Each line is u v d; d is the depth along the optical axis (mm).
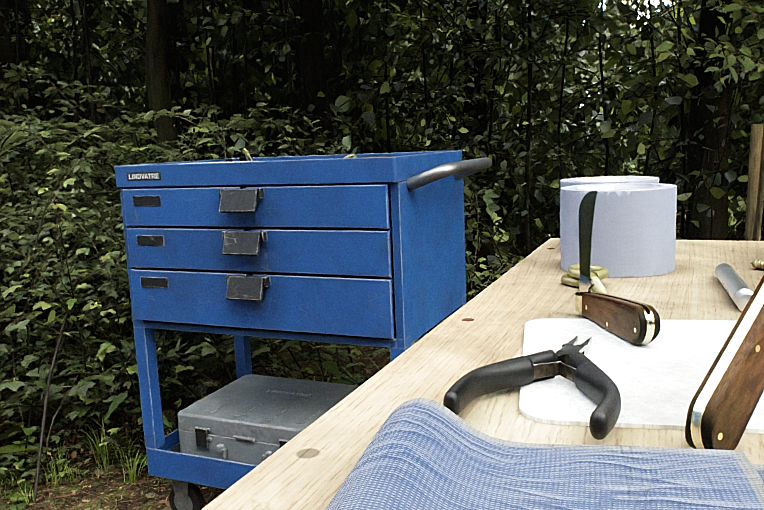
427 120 3810
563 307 548
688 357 409
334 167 1468
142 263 1710
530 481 260
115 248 2649
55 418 2410
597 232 650
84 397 2236
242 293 1576
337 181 1471
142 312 1734
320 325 1542
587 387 345
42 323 2470
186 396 2558
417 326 1551
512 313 536
